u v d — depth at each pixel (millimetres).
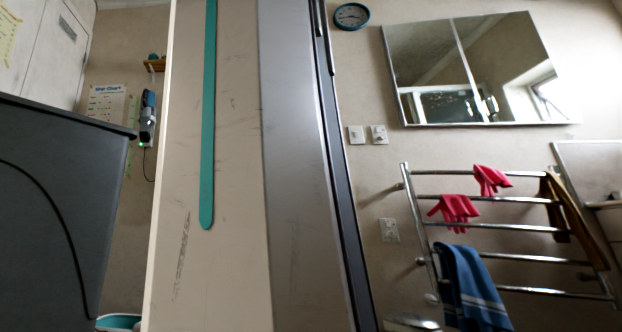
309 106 161
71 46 2187
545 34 1843
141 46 2364
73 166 970
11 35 1636
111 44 2426
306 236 134
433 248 1452
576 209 1389
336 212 151
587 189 1526
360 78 1934
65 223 914
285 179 142
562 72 1750
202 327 133
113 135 1089
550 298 1409
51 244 884
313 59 182
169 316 143
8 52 1611
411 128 1766
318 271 130
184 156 171
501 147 1658
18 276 821
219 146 160
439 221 1478
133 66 2302
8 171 868
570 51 1785
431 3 2046
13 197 858
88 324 901
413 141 1738
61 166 947
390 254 1555
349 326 125
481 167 1520
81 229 939
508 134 1676
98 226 975
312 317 123
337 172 185
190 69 193
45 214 893
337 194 157
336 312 126
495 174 1464
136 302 1671
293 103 160
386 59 1949
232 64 175
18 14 1694
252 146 149
